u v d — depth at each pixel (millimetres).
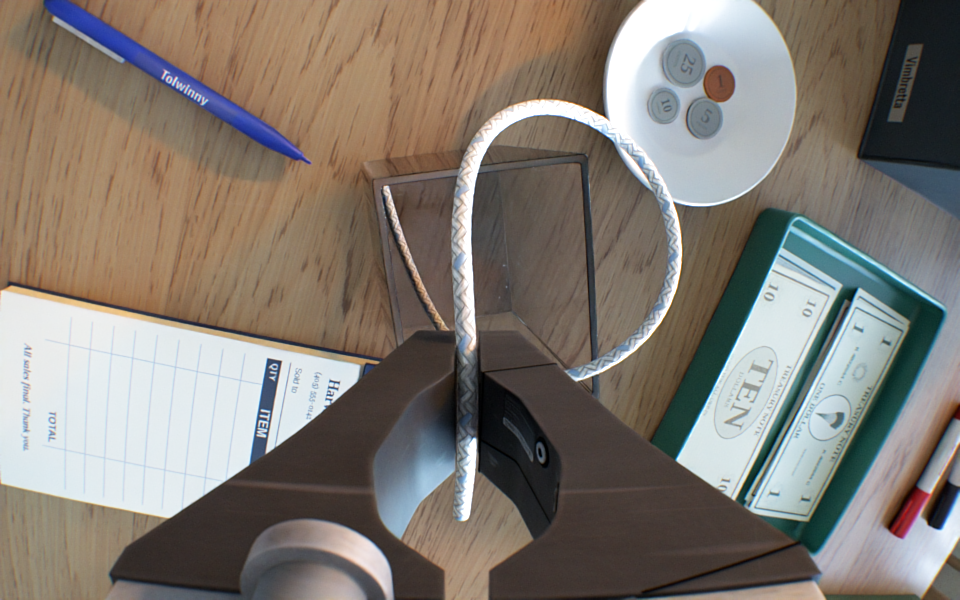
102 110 224
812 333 335
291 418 270
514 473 114
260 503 77
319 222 260
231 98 236
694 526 74
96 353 241
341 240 264
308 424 97
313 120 247
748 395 336
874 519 420
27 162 221
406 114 256
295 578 53
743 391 334
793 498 368
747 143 283
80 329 236
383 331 280
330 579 54
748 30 264
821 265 328
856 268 336
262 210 252
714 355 308
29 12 204
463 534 323
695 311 319
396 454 100
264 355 260
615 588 65
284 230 257
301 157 245
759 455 357
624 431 97
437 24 248
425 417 112
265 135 236
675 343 321
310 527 57
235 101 237
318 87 244
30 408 238
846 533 415
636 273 304
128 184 235
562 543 72
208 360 255
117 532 275
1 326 226
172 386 254
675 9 254
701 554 69
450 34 251
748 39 267
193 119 235
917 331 355
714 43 272
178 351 250
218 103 228
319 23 237
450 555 325
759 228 306
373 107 252
